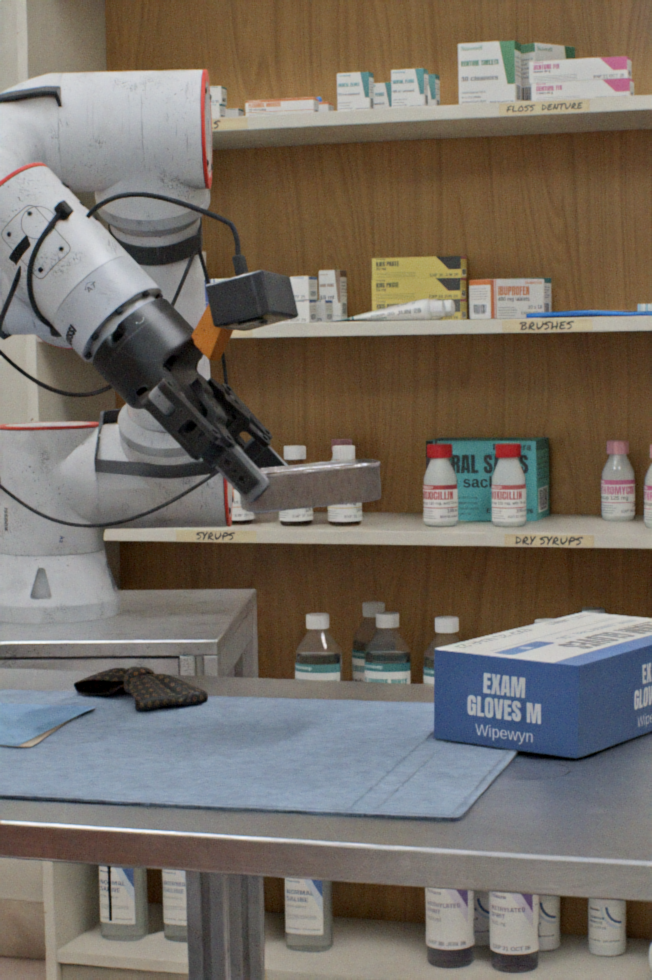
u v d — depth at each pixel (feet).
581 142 10.148
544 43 10.164
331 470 4.906
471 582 10.516
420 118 9.439
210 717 5.405
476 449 10.051
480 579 10.500
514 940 9.846
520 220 10.277
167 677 5.620
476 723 4.959
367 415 10.614
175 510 7.315
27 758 4.923
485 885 4.010
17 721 5.340
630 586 10.260
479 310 9.633
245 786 4.586
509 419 10.382
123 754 4.950
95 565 7.380
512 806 4.378
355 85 9.713
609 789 4.518
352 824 4.249
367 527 9.852
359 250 10.553
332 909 10.907
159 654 6.815
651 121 9.664
